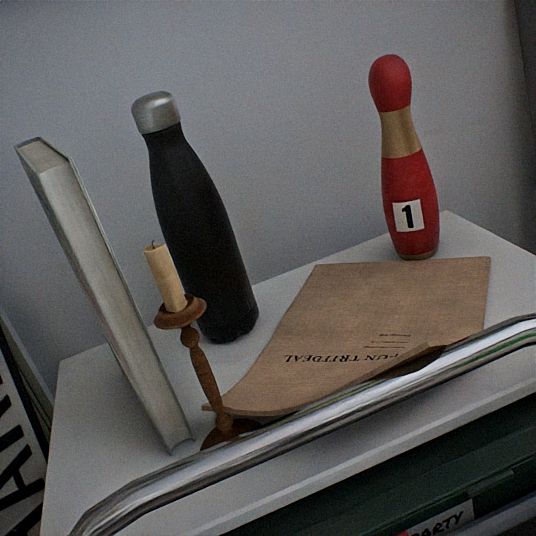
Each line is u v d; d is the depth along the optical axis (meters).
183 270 0.574
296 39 0.730
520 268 0.586
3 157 0.829
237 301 0.592
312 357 0.537
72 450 0.526
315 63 0.743
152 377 0.459
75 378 0.636
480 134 0.774
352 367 0.499
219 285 0.577
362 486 0.454
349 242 0.863
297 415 0.383
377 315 0.574
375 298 0.604
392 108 0.579
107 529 0.359
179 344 0.639
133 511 0.361
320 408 0.384
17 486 0.763
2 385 0.789
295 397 0.464
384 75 0.562
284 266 0.889
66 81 0.772
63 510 0.461
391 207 0.627
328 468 0.425
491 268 0.601
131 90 0.773
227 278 0.578
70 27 0.739
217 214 0.557
